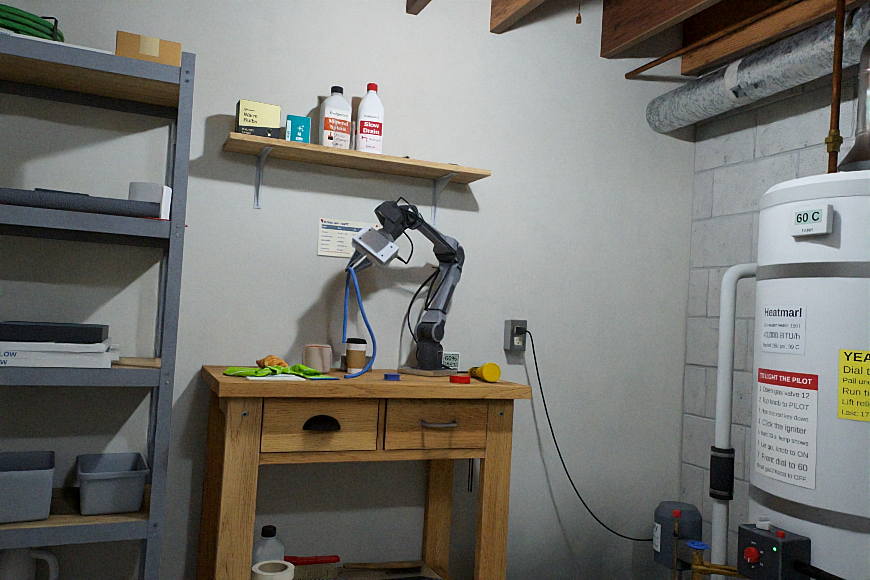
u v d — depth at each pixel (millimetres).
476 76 2664
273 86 2378
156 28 2243
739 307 2769
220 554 1854
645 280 2948
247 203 2340
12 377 1729
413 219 2262
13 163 2092
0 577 1922
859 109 1931
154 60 1964
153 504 1841
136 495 1896
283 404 1917
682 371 3014
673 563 2433
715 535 2343
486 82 2680
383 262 2146
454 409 2108
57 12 2141
